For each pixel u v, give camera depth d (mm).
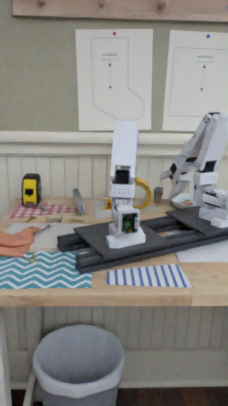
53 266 789
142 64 1111
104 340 1294
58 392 1079
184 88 1138
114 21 1073
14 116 1144
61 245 844
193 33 1091
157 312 1386
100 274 765
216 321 1409
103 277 754
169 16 1057
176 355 1433
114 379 1114
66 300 697
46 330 1391
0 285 716
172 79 1128
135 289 715
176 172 1026
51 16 1046
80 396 1076
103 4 1013
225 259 838
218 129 884
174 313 1390
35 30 1072
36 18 1062
